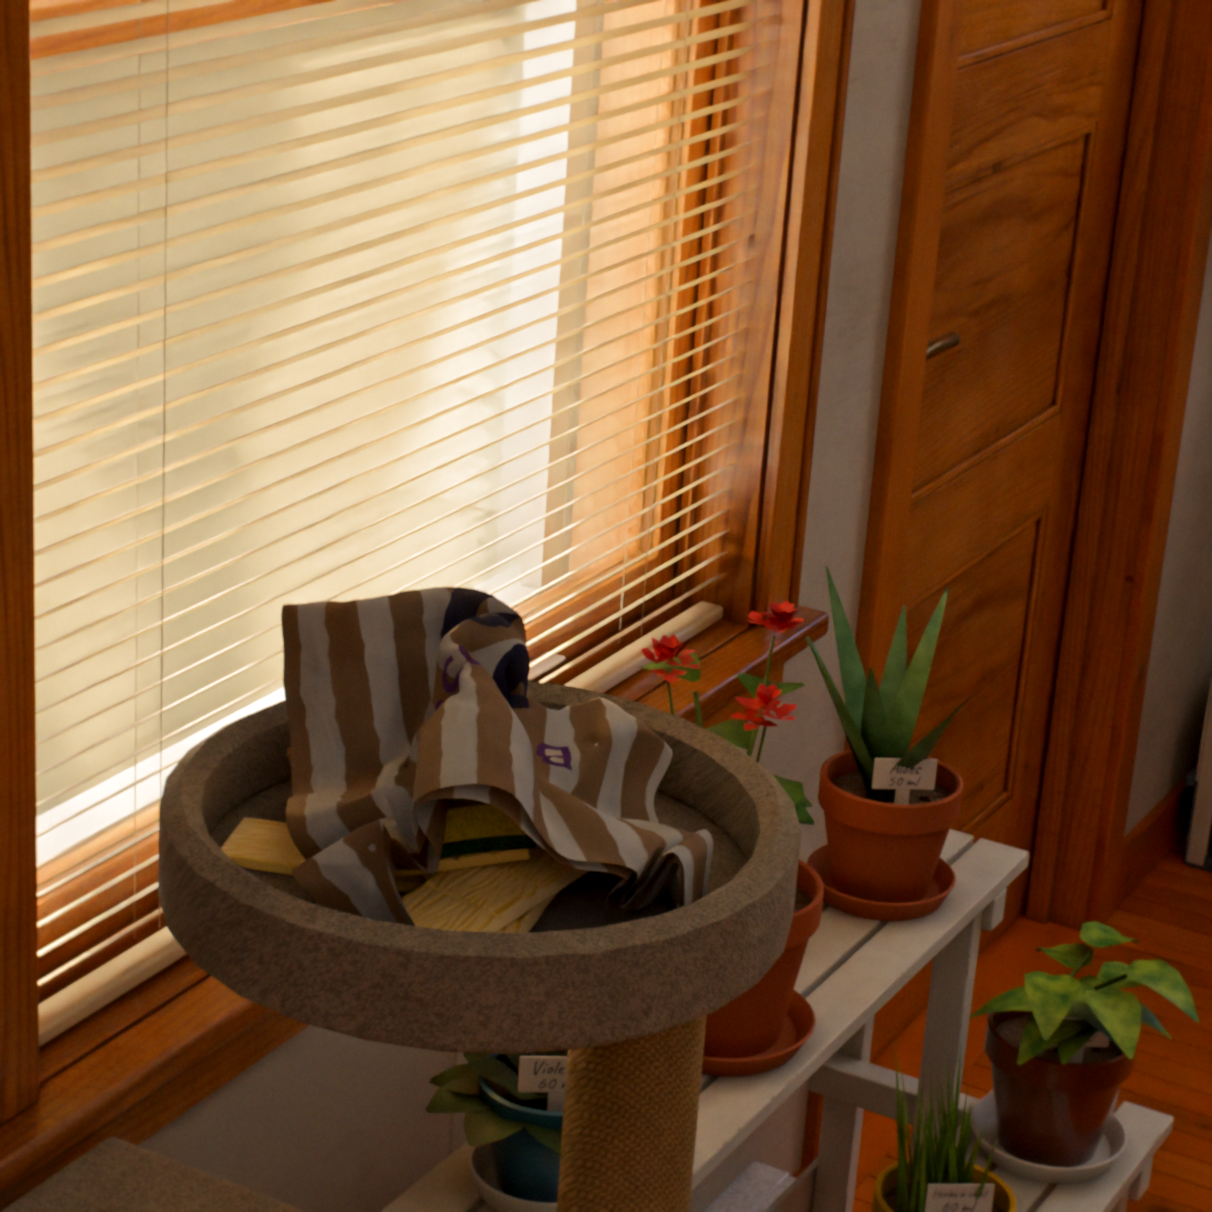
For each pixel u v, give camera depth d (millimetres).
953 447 3249
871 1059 3469
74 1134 1778
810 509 2689
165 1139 1957
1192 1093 3478
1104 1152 2565
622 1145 1665
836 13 2444
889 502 2817
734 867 1615
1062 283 3445
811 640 2646
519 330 2212
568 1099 1685
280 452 1955
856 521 2796
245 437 1915
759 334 2530
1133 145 3490
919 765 2447
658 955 1445
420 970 1418
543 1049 1439
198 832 1508
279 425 1951
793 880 1554
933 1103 2647
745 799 1618
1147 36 3443
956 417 3235
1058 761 3783
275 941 1444
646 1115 1658
